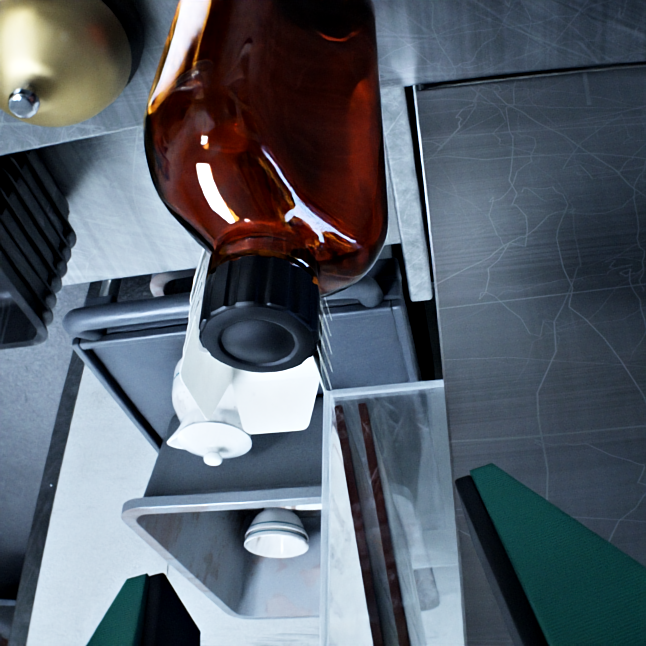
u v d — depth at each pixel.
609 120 0.341
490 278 0.296
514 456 0.248
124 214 0.750
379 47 0.361
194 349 0.581
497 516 0.075
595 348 0.268
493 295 0.291
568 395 0.258
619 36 0.350
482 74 0.372
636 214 0.303
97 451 1.787
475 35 0.354
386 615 0.320
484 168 0.335
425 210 1.919
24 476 3.211
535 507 0.074
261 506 0.943
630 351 0.264
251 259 0.195
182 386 0.915
